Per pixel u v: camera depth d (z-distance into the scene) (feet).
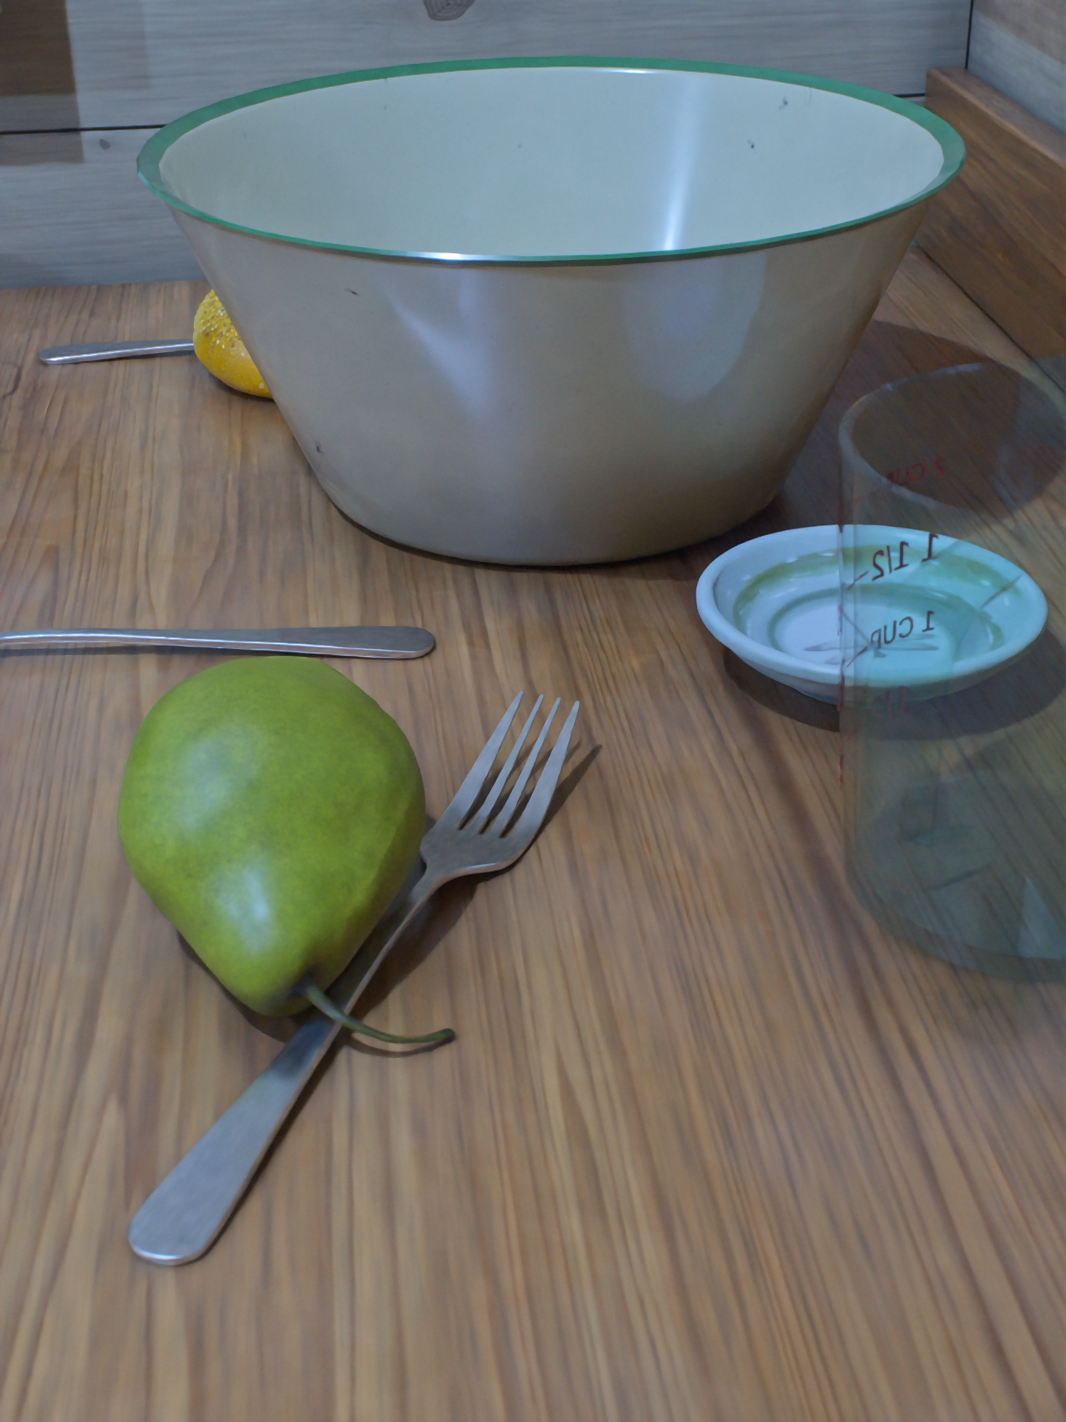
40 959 1.480
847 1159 1.278
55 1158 1.290
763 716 1.782
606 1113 1.320
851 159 2.258
